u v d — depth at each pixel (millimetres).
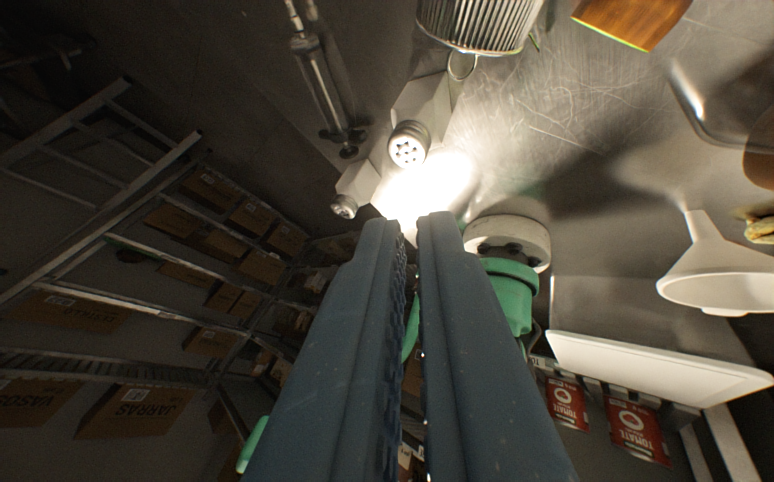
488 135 256
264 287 2647
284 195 2347
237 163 2113
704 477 729
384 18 202
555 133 234
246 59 278
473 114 242
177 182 2259
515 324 290
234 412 1591
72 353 1757
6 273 1534
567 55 186
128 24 1298
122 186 1695
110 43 1449
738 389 319
